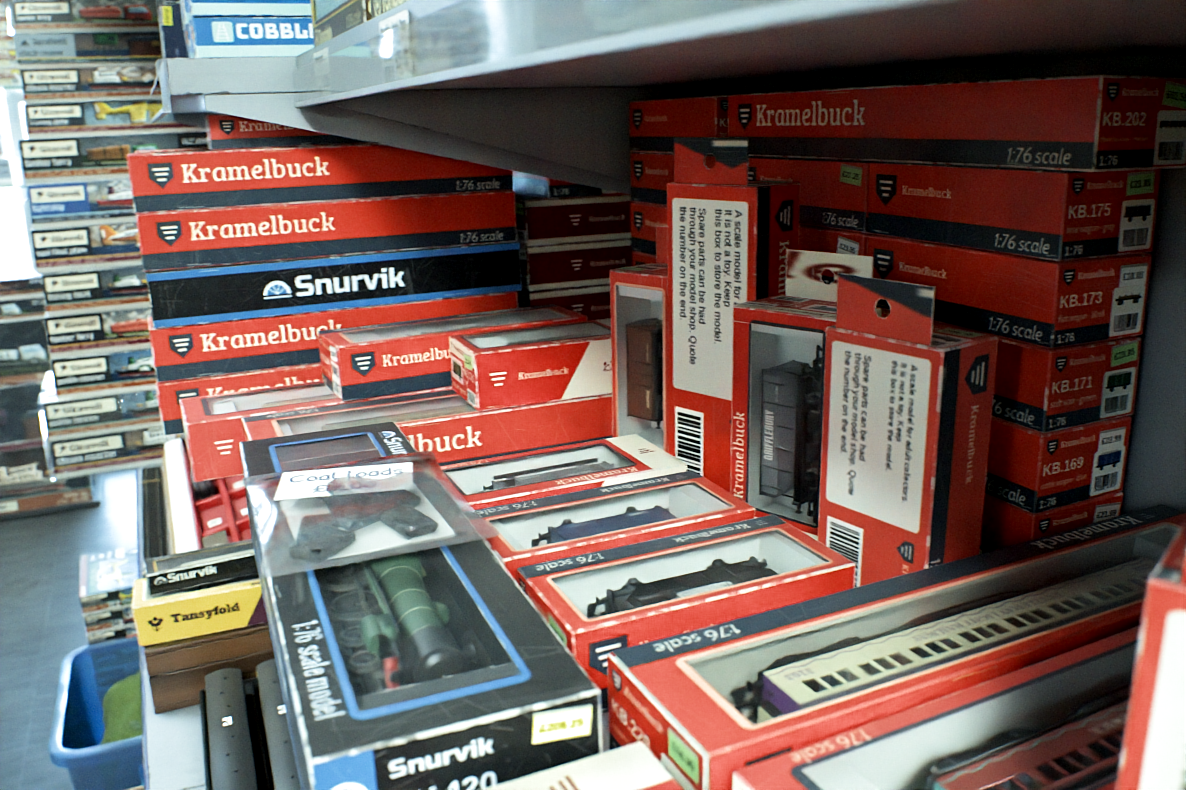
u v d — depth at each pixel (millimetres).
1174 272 525
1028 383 520
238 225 845
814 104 651
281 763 842
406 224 905
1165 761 231
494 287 951
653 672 383
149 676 1000
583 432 773
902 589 444
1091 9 297
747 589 456
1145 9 296
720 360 627
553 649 369
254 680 1027
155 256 823
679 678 378
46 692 2386
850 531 517
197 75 763
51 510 3532
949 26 352
